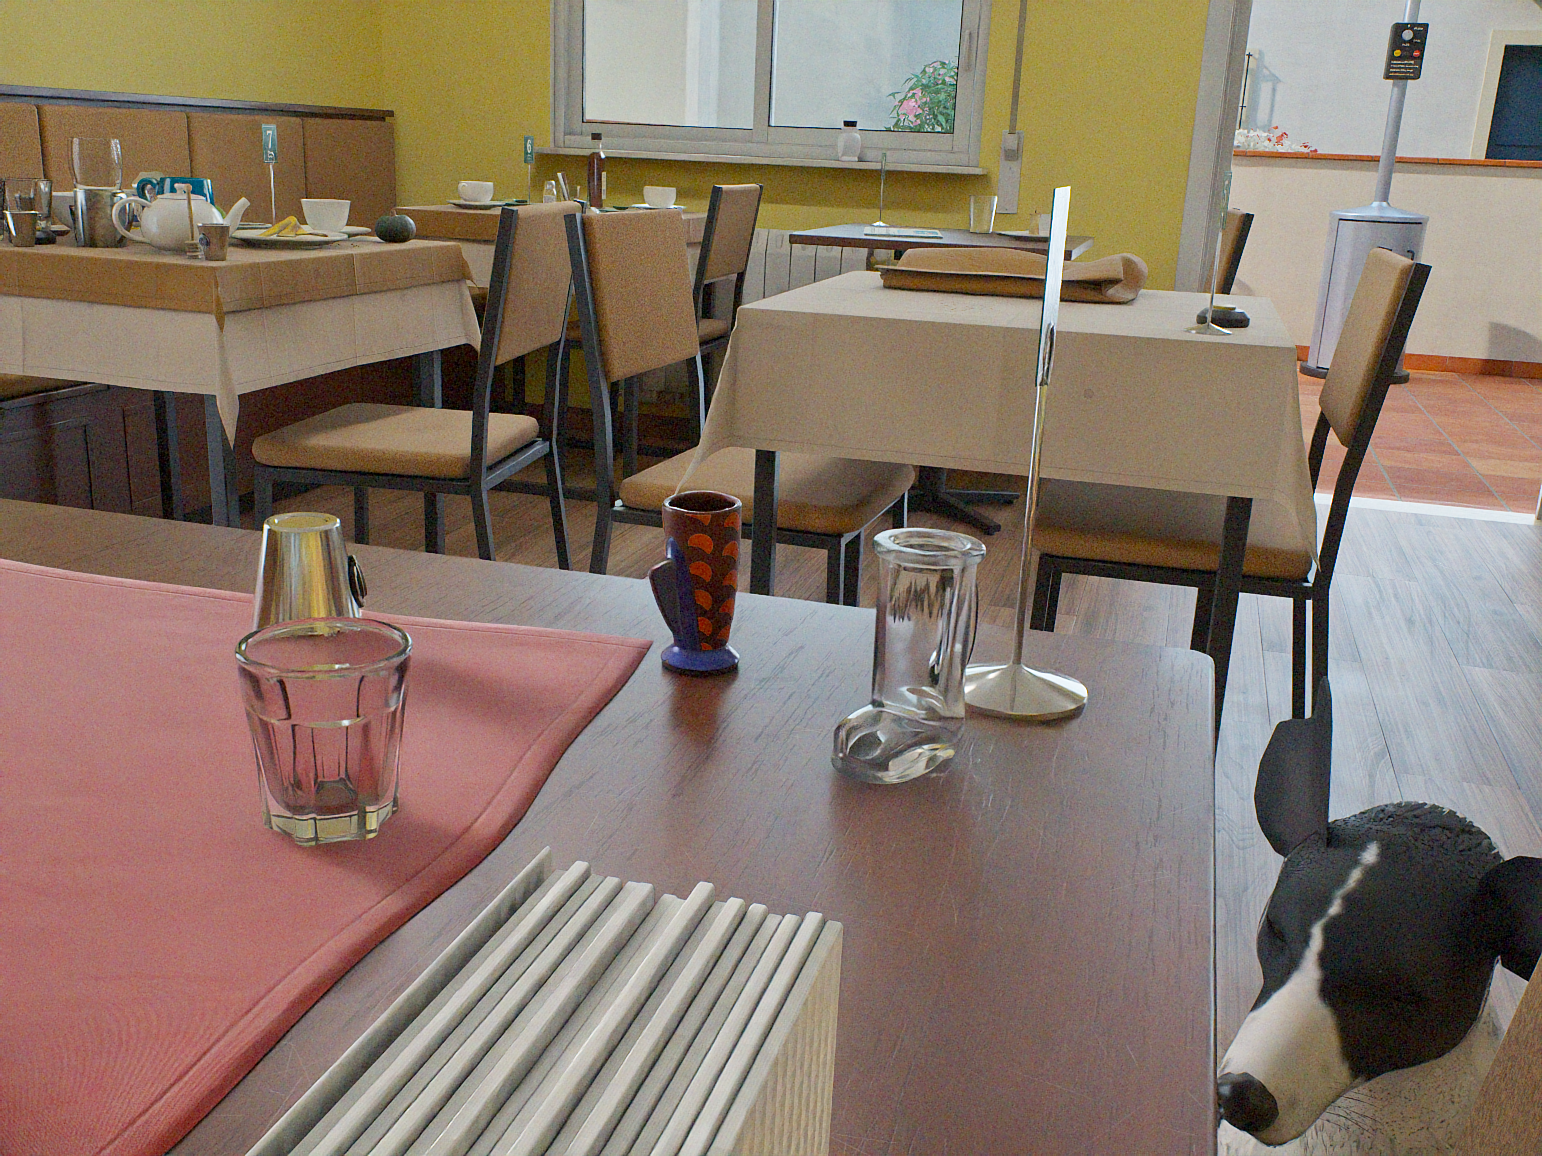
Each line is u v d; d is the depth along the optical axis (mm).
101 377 2241
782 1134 150
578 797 486
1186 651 658
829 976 165
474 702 561
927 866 449
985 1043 361
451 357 4578
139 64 3752
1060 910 427
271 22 4247
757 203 4171
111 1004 361
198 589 680
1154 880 447
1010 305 2112
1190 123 4193
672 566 590
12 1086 329
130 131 3640
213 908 407
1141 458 1844
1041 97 4287
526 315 2408
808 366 1938
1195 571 2038
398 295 2616
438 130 4839
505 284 2268
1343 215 6789
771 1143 146
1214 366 1799
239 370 2209
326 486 4045
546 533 3669
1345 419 1955
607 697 571
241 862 432
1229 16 4083
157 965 378
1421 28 6553
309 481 2400
